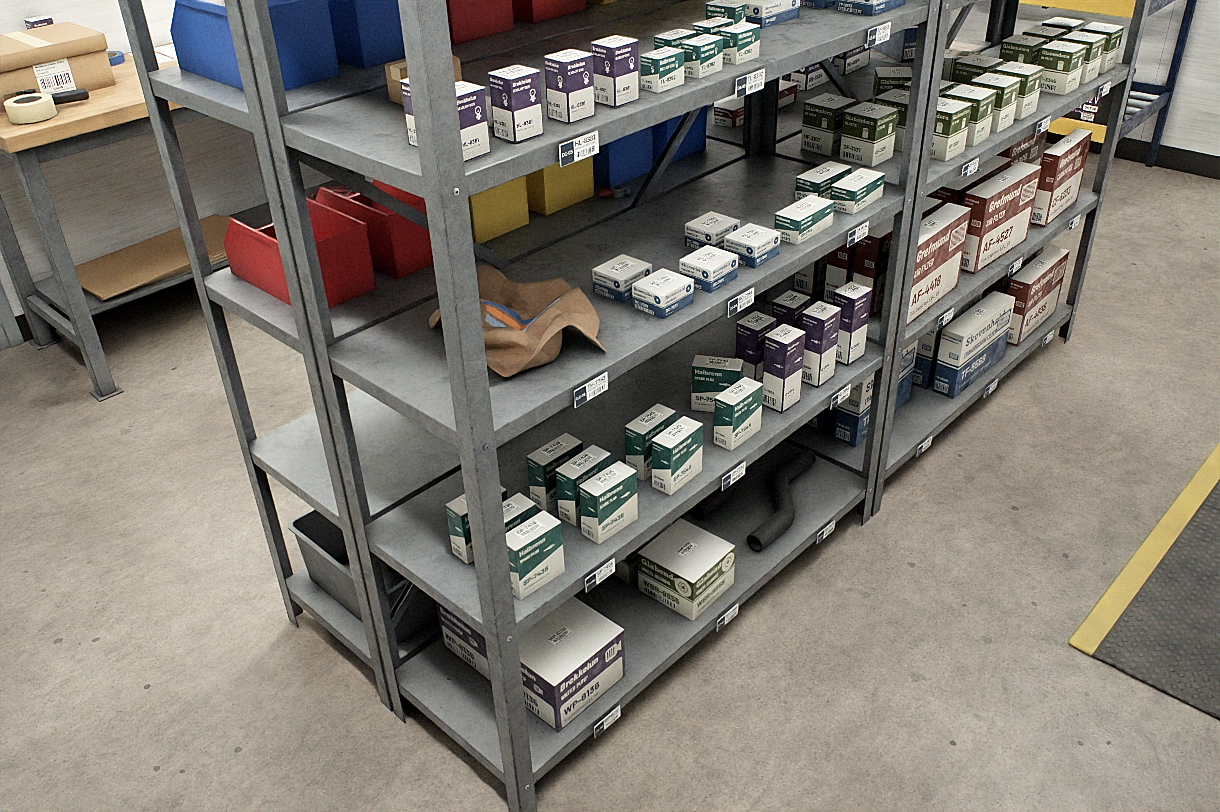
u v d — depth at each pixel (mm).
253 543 2631
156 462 2947
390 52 1700
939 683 2166
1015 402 3040
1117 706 2097
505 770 1854
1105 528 2556
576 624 2006
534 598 1715
